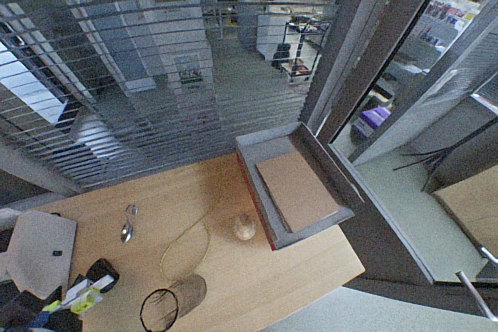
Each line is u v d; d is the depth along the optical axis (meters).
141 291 0.392
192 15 0.498
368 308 1.039
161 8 0.268
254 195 0.427
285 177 0.448
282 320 1.000
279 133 0.529
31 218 0.338
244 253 0.460
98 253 0.434
